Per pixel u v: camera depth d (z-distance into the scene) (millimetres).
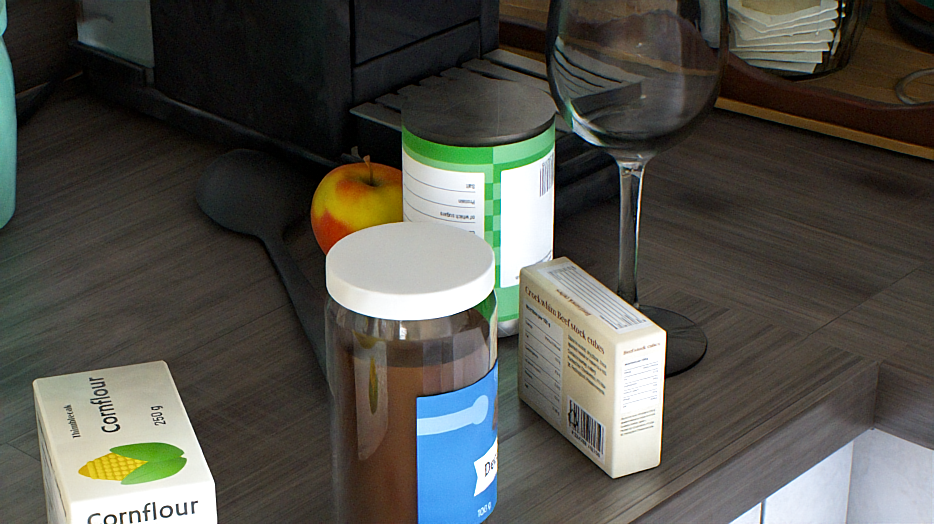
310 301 1190
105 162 1392
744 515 1134
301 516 1037
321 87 1297
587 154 1253
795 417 1090
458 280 929
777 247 1243
